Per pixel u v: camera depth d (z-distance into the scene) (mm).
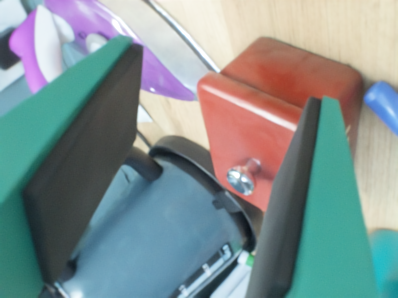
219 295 674
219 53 364
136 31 361
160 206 474
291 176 57
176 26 372
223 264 506
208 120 308
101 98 58
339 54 277
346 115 273
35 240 53
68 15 385
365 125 302
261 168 300
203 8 339
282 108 255
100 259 452
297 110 252
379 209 352
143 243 457
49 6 394
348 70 272
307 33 284
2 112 510
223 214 483
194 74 370
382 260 333
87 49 412
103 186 71
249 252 552
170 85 374
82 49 419
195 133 490
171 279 459
